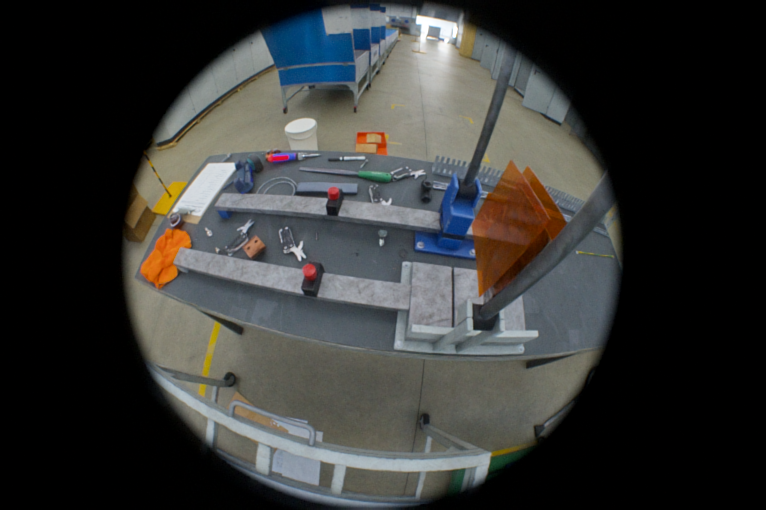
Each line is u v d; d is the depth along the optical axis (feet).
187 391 1.506
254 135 8.330
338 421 3.493
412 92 11.133
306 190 2.325
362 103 9.841
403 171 2.534
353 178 2.541
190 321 4.237
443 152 7.678
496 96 0.964
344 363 4.097
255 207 2.039
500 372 3.950
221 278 1.730
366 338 1.658
